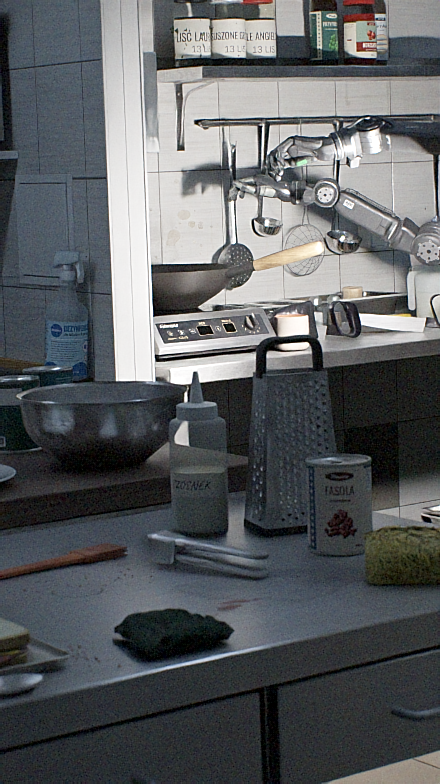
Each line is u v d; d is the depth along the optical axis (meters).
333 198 4.670
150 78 4.117
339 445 5.342
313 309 4.577
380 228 4.682
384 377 5.417
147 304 4.097
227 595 1.992
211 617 1.851
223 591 2.010
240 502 2.516
